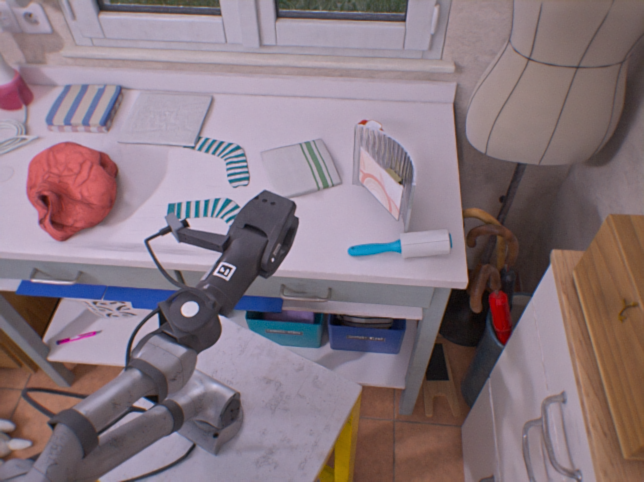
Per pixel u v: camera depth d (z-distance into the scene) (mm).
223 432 957
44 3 1414
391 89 1495
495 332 1566
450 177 1339
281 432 976
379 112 1496
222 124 1478
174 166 1382
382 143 1186
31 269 1307
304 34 1393
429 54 1425
